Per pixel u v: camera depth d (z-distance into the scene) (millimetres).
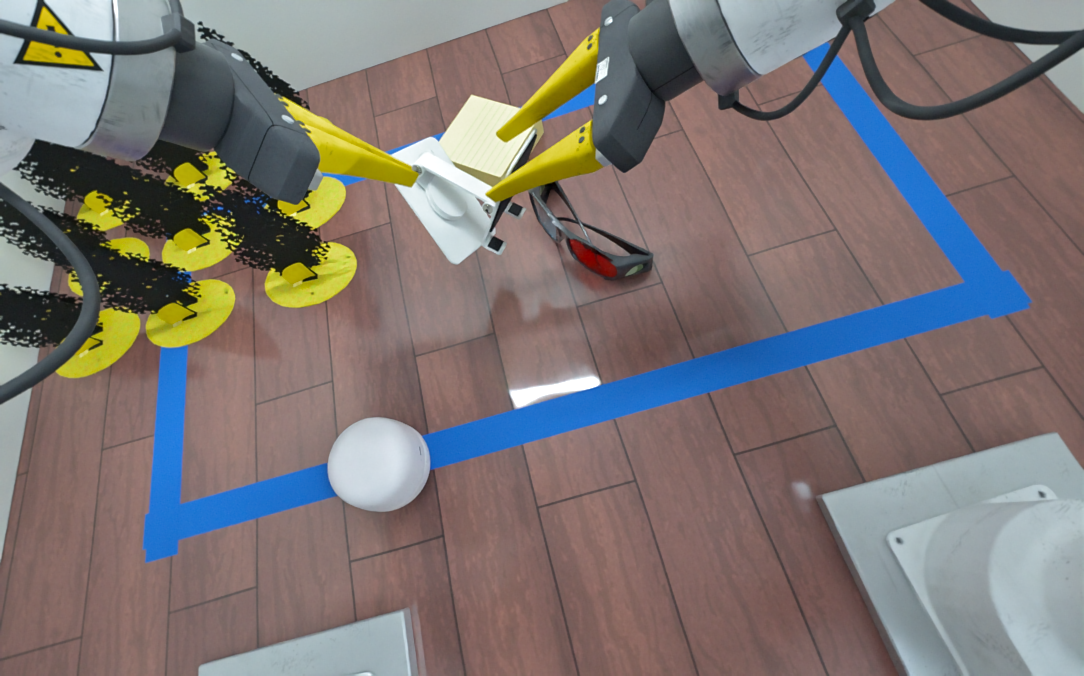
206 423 528
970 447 404
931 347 438
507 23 691
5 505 524
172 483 508
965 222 476
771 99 569
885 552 372
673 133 573
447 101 653
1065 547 286
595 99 276
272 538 470
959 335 438
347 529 461
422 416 492
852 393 435
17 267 608
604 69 279
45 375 130
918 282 462
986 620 299
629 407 461
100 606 472
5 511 522
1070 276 442
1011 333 432
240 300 584
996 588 293
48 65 170
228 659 419
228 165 240
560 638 400
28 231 556
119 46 165
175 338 577
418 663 410
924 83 543
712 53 232
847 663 365
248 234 524
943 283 458
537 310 515
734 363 461
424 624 420
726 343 470
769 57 232
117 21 182
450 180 394
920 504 380
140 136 205
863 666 362
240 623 445
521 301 522
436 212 411
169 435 530
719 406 449
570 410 469
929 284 459
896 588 362
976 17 177
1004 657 294
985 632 303
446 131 593
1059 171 480
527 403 479
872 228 489
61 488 527
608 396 469
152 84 195
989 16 560
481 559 433
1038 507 305
